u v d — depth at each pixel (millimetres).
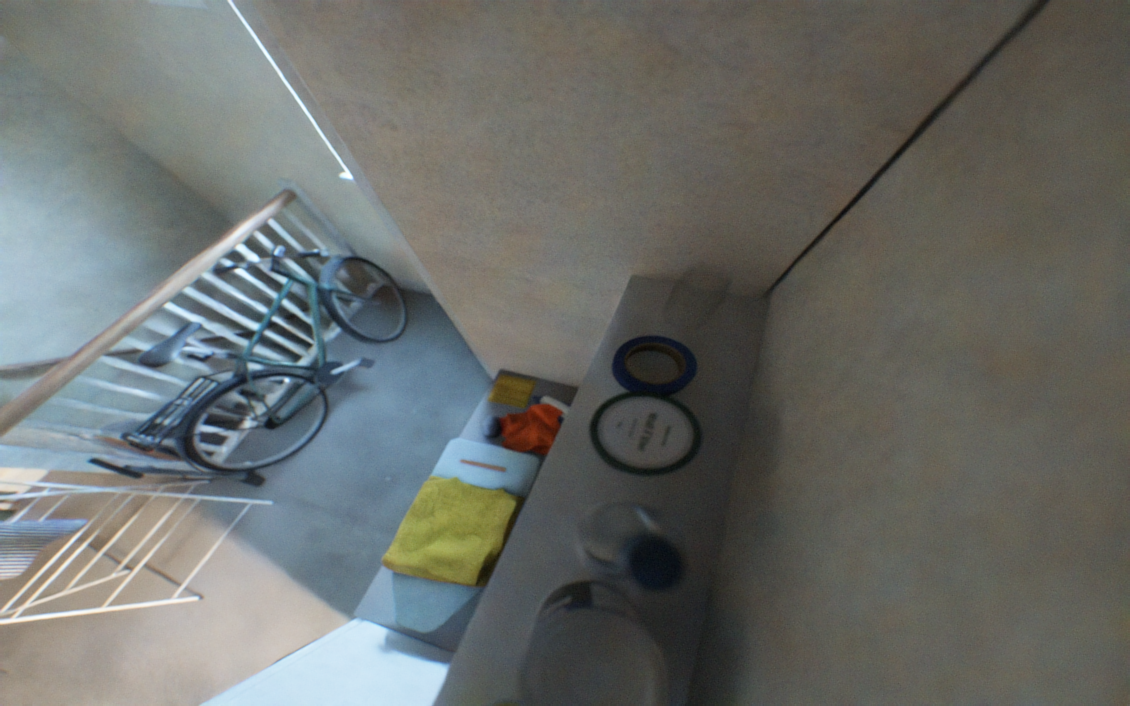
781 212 446
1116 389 135
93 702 1608
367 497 2017
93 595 1811
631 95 367
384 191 608
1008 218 209
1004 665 135
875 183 386
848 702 188
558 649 278
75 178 1826
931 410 209
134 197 2042
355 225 2148
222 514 1988
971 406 187
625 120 392
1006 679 133
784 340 459
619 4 303
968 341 203
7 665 1679
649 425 389
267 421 1855
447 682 354
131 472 1486
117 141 1908
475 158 493
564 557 406
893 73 298
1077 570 126
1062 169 189
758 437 421
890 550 199
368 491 2033
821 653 217
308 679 725
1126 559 116
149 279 2234
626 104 376
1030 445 154
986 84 274
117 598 1802
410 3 343
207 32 1250
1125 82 175
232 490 2051
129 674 1654
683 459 370
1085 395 143
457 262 760
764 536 327
